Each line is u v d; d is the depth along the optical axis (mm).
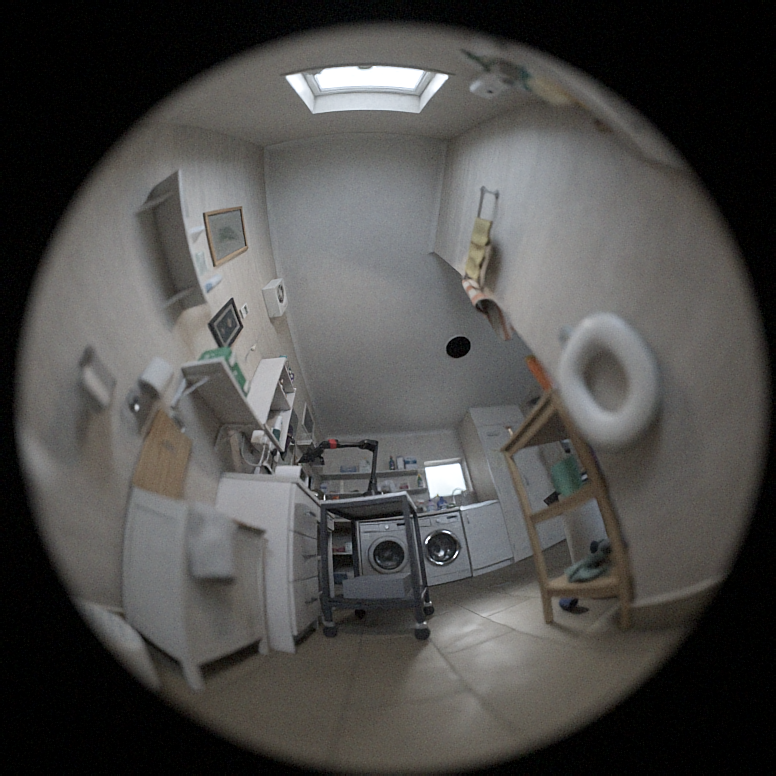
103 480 188
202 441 731
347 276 1704
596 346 360
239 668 171
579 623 257
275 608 500
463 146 660
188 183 300
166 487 440
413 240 1506
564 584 404
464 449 3598
